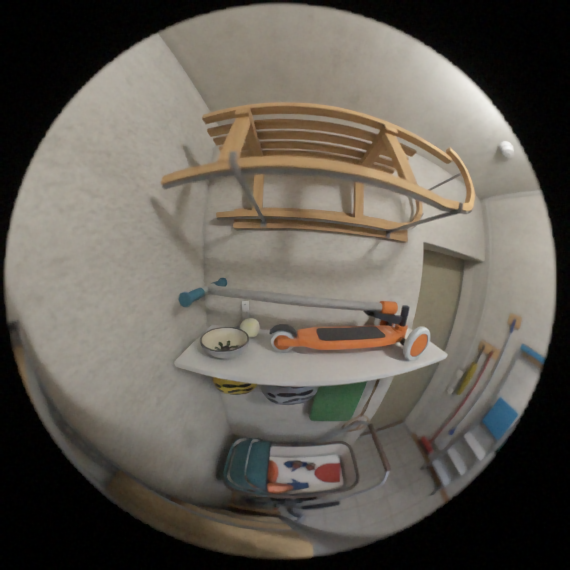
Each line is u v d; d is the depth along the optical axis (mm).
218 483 378
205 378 608
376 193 554
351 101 316
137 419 184
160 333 364
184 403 410
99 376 132
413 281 605
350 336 461
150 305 331
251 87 288
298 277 628
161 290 379
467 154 221
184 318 497
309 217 534
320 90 292
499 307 360
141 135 170
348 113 221
